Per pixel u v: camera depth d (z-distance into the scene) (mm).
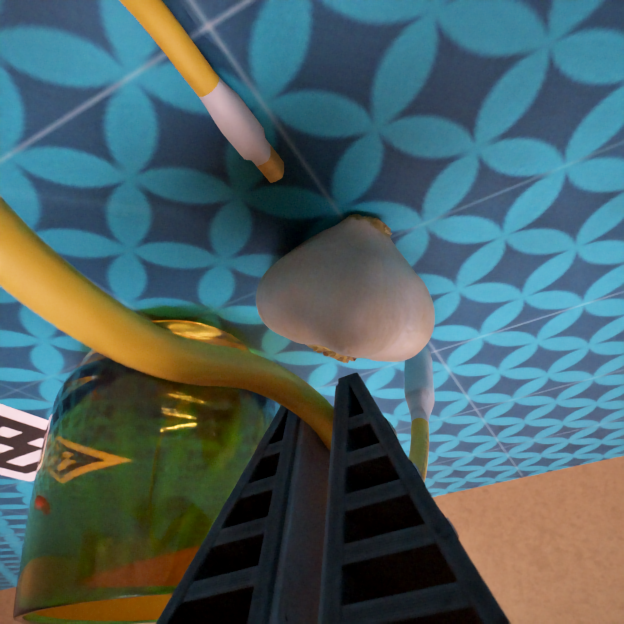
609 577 439
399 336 126
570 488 484
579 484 482
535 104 119
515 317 197
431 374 188
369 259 124
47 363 194
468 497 526
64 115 110
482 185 139
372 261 124
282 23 99
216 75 101
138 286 161
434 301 183
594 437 330
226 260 154
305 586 74
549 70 112
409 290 126
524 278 176
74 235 140
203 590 73
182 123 115
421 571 65
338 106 115
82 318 50
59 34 97
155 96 109
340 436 86
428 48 106
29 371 197
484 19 102
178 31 93
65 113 110
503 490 512
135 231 141
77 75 103
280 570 71
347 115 117
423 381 177
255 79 108
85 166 122
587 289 186
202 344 66
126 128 114
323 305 121
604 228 158
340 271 122
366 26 101
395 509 72
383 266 124
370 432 87
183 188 130
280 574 70
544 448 340
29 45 98
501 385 249
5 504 333
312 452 94
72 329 51
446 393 251
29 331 175
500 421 290
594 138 129
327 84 110
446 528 62
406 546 63
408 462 74
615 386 263
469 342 210
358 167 130
